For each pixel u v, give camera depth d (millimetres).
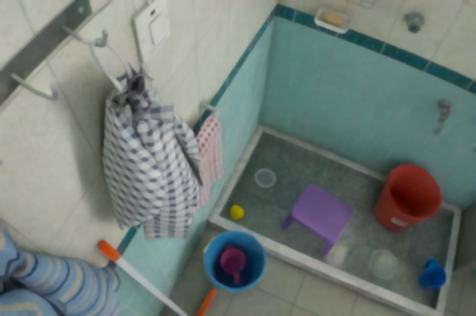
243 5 1121
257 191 2083
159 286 1534
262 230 1966
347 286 1818
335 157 2139
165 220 731
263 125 2234
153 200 633
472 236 1768
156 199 633
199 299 1803
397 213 1771
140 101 535
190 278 1855
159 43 715
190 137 673
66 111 551
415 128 1698
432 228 1998
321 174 2154
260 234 1954
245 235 1720
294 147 2207
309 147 2167
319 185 2116
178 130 645
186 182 732
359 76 1614
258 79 1749
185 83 953
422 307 1705
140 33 637
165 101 883
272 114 2122
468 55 1265
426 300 1786
